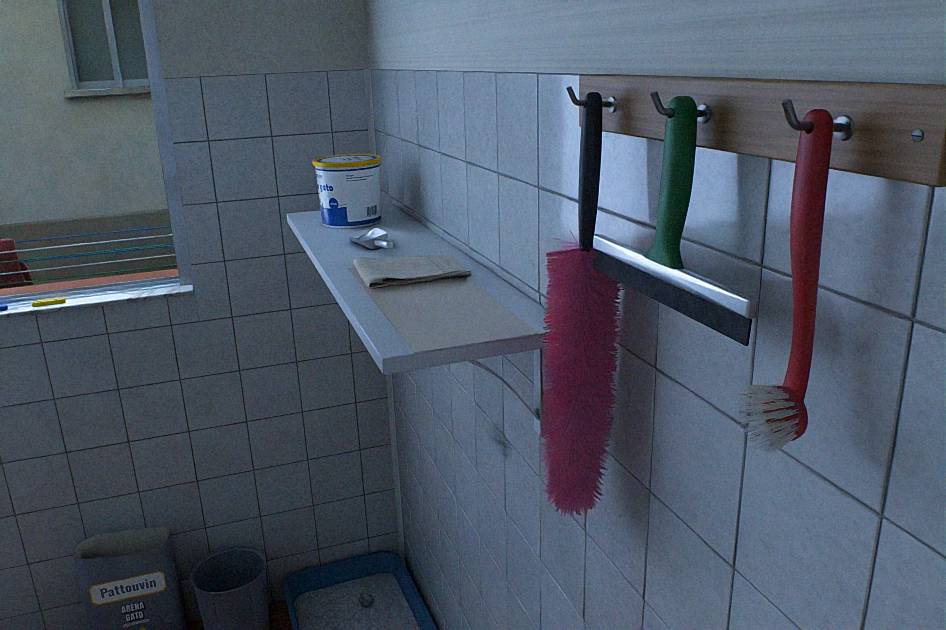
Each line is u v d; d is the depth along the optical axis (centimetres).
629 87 77.2
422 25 147.1
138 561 197.3
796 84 55.7
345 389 218.1
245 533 220.2
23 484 195.2
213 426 208.0
